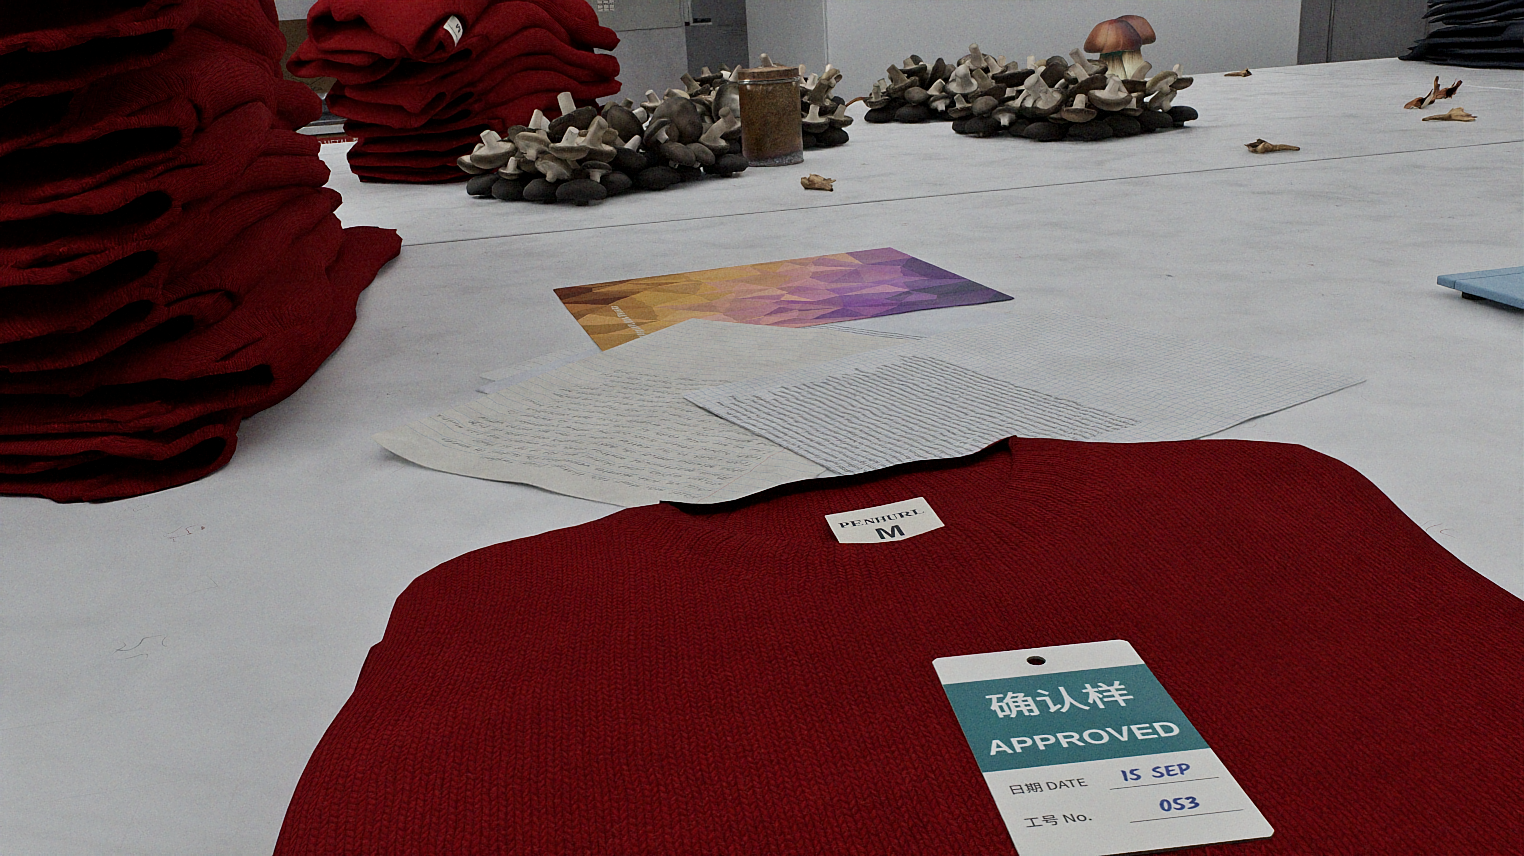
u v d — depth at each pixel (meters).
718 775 0.274
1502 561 0.437
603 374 0.724
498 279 1.014
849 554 0.378
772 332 0.790
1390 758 0.265
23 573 0.507
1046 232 1.059
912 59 2.104
